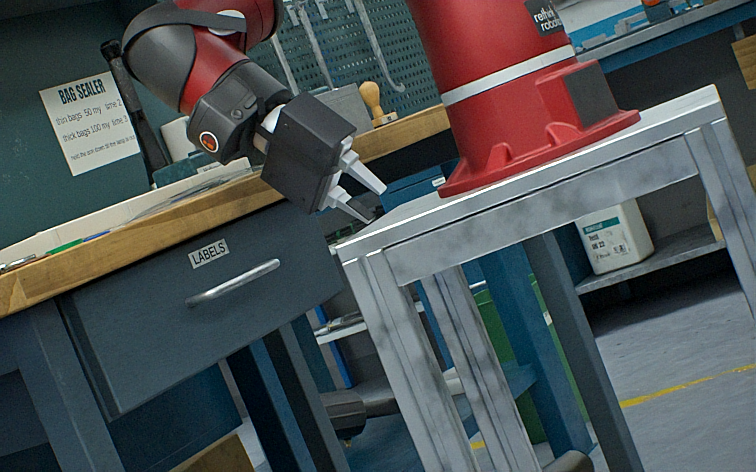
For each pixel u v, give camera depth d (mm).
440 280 1666
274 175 1560
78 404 1398
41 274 1365
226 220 1623
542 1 1452
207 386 2685
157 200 1846
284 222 1758
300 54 3114
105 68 2484
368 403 3540
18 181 2235
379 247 1389
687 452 3351
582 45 5507
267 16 1637
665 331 4803
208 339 1578
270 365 2753
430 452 1406
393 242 1386
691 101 1443
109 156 2426
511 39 1429
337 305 6265
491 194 1360
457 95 1460
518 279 3675
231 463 3297
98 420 1413
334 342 6243
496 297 3657
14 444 1504
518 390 3550
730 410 3547
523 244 2353
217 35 1558
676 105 1477
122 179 2437
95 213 1745
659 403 3906
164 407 2573
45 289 1364
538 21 1439
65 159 2337
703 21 4725
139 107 2341
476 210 1365
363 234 1417
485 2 1432
